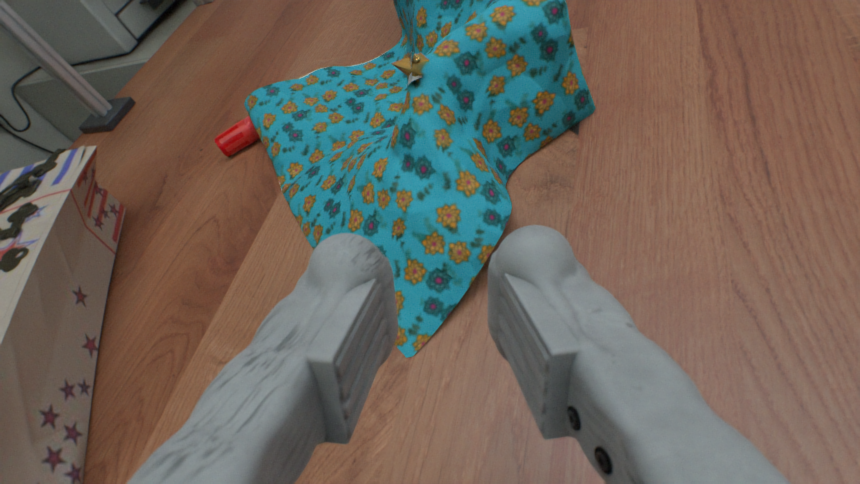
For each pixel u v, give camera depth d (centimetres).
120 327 39.1
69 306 35.8
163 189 50.0
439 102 30.4
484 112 32.9
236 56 64.6
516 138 34.5
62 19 107.5
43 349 31.7
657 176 31.0
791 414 21.1
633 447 6.5
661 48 38.2
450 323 29.4
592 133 35.1
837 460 19.7
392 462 25.5
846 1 34.8
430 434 25.8
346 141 44.2
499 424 24.9
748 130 30.8
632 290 26.9
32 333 30.9
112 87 117.2
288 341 8.9
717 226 27.6
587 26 43.1
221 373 8.1
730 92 33.2
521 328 9.6
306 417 8.1
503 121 33.7
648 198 30.2
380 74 49.4
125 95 69.2
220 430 7.0
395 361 29.1
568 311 8.9
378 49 53.1
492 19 30.8
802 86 31.5
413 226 30.2
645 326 25.5
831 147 28.2
